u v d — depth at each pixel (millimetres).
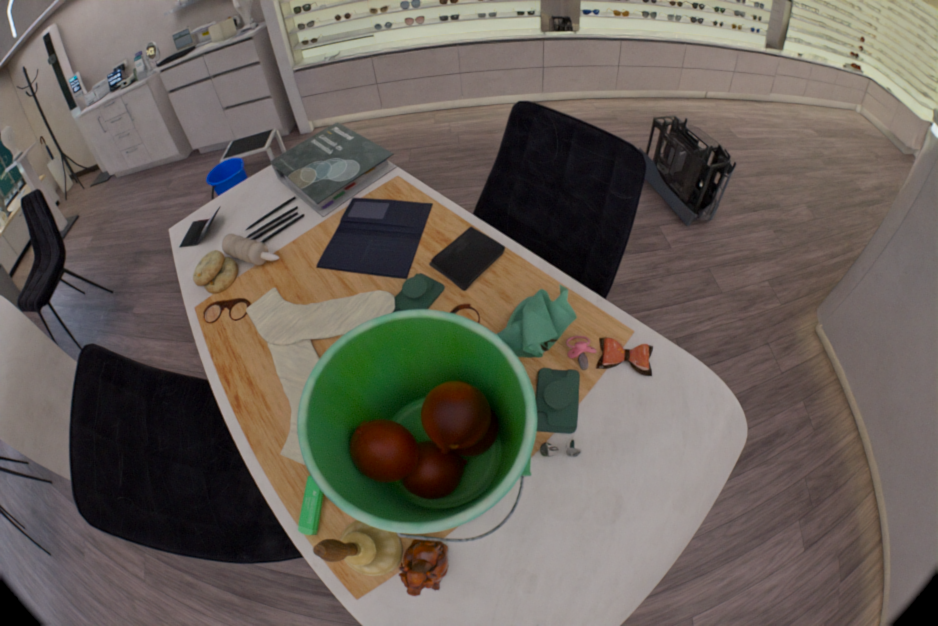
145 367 554
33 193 1028
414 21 2375
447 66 2446
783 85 2553
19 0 1071
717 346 1176
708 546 637
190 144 2758
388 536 319
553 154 891
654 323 1303
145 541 260
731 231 1604
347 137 929
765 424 891
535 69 2499
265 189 881
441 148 2331
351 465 320
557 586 269
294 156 880
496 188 1044
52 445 591
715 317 1272
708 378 445
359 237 718
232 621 466
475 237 680
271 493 360
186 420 584
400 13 2362
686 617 459
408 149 2356
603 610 249
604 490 354
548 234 988
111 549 488
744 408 964
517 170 999
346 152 880
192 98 2295
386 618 239
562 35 2335
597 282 848
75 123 2509
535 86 2591
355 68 2389
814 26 2284
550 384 446
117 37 2093
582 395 457
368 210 770
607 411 435
